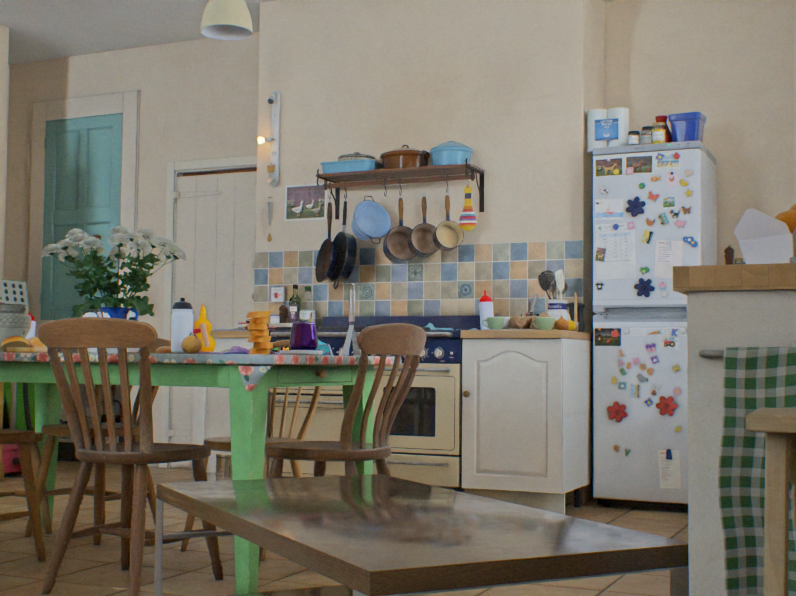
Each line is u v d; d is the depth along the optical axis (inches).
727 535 64.13
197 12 273.54
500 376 209.34
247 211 286.72
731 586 64.15
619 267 221.20
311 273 255.28
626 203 221.40
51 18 279.58
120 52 307.34
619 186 222.21
